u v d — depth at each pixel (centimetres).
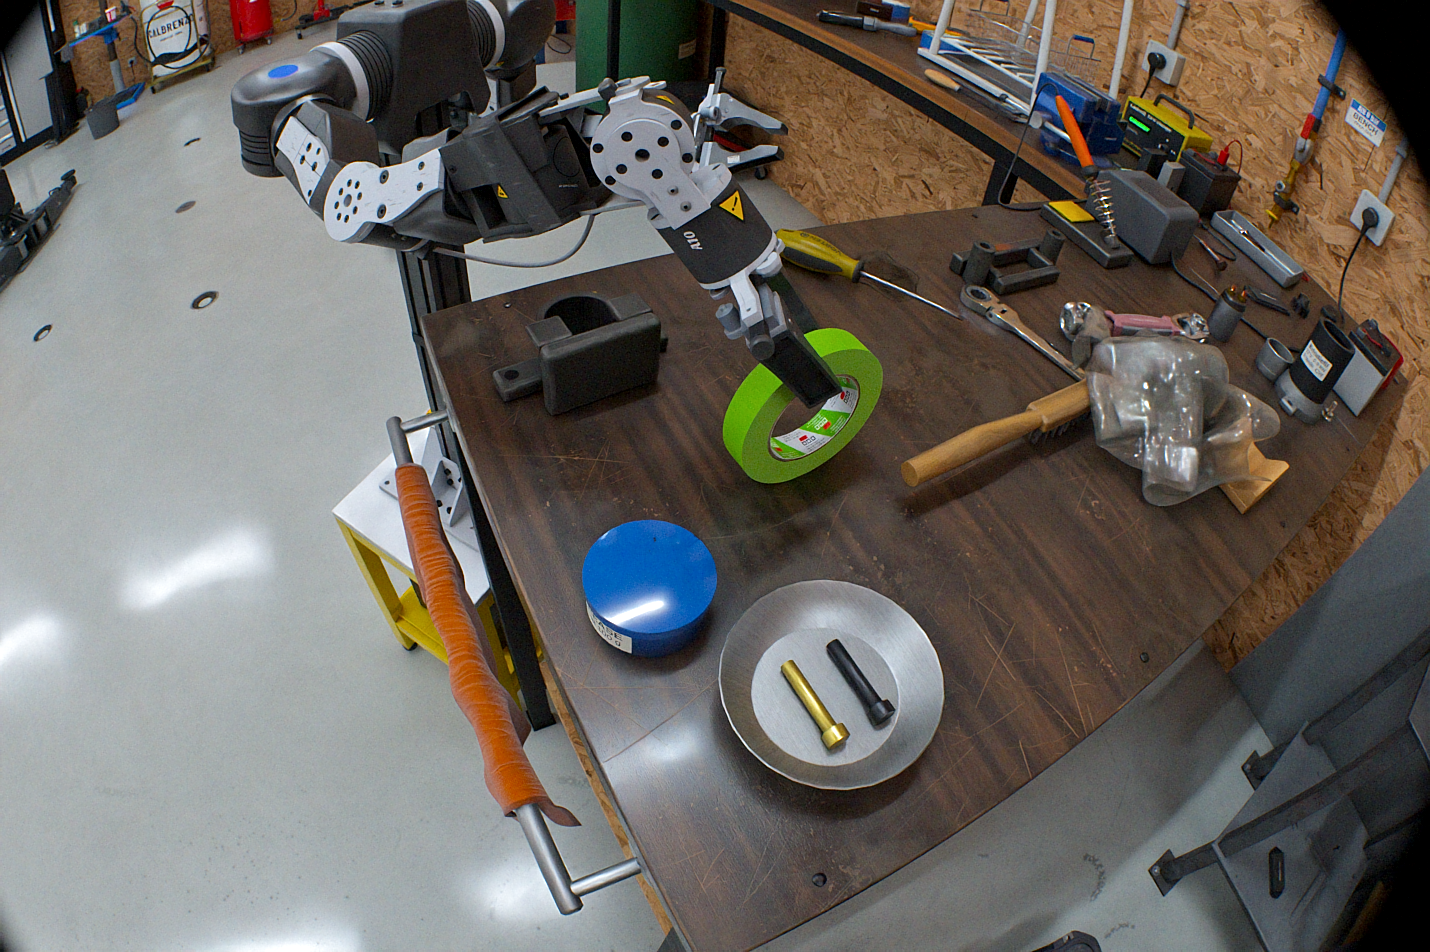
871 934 116.2
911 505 55.4
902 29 147.7
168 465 174.4
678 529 48.1
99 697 129.2
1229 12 90.8
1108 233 86.4
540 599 48.5
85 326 215.5
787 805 40.7
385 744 134.2
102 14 352.2
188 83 420.2
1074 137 81.1
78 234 266.0
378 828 123.1
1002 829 129.2
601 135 35.4
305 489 172.5
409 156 42.0
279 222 256.8
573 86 351.2
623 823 40.9
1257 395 70.6
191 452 177.9
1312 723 114.9
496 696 49.1
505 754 45.7
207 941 101.0
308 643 146.3
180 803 118.4
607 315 61.2
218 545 159.7
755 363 64.4
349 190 44.2
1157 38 112.1
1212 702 146.6
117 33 376.2
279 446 181.0
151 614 145.2
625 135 35.0
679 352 64.7
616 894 120.0
